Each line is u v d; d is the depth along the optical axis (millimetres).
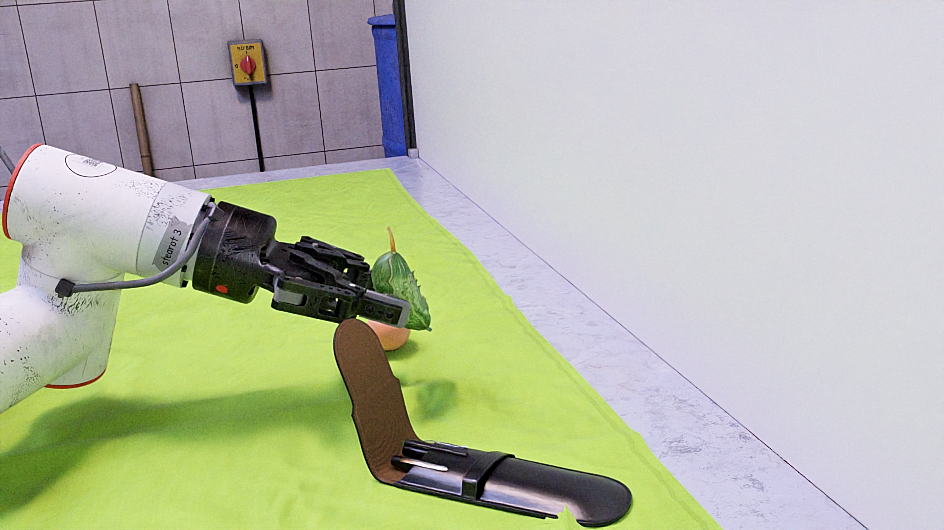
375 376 671
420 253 1192
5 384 643
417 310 746
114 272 724
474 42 1305
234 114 2752
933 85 460
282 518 611
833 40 532
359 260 789
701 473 639
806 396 609
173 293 1094
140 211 687
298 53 2753
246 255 698
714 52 664
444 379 812
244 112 2758
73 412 797
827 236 563
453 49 1433
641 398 755
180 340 947
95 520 629
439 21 1500
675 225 764
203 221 697
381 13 2786
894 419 525
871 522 559
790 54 574
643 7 766
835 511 585
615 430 703
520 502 605
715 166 685
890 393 525
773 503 598
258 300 1048
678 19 710
